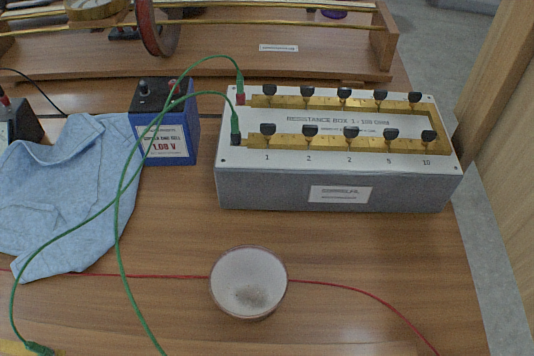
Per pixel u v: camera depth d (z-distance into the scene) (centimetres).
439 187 42.6
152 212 46.8
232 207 46.3
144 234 44.8
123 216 44.4
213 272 36.3
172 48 63.0
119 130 53.5
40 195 46.7
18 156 47.4
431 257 43.8
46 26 77.9
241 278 40.0
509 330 113.2
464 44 229.0
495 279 125.6
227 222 46.3
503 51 36.3
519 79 36.3
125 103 59.9
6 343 32.1
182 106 44.1
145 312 38.7
